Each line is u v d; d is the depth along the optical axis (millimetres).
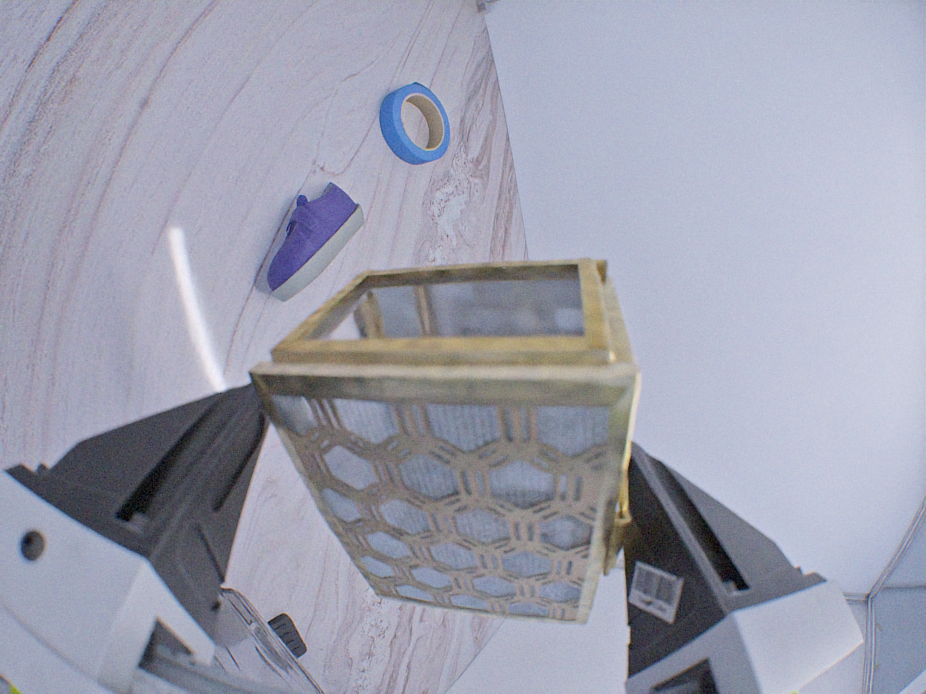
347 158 375
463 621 619
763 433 542
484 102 561
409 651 503
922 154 221
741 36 337
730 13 326
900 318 334
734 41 348
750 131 400
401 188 442
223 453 64
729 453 593
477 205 565
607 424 69
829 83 286
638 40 431
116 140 187
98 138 173
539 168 619
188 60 215
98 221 191
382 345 74
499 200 612
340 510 100
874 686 418
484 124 565
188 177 246
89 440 51
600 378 60
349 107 365
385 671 460
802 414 488
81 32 120
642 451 101
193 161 247
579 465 70
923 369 317
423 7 425
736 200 455
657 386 641
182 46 205
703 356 572
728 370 552
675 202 513
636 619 75
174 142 229
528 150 616
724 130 423
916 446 342
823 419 464
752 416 547
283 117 306
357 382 71
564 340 66
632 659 69
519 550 90
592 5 438
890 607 650
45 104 123
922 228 265
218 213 275
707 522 75
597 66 487
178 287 255
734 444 582
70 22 106
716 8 335
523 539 87
